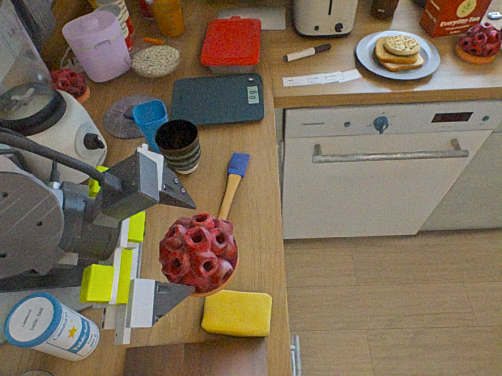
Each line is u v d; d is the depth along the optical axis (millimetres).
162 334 542
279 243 621
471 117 917
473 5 890
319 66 903
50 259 215
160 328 547
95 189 344
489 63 877
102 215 289
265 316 519
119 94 876
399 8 1043
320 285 1494
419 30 973
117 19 893
